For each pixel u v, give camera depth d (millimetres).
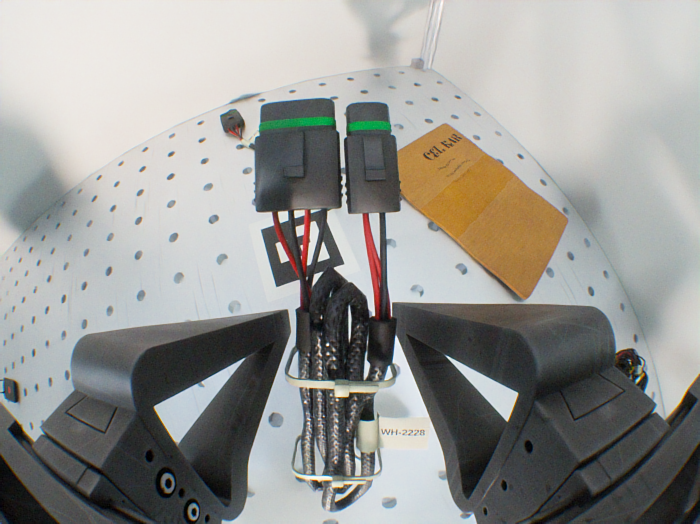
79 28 114
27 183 211
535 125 297
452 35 337
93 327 204
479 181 288
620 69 133
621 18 86
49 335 190
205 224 261
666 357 165
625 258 227
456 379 69
